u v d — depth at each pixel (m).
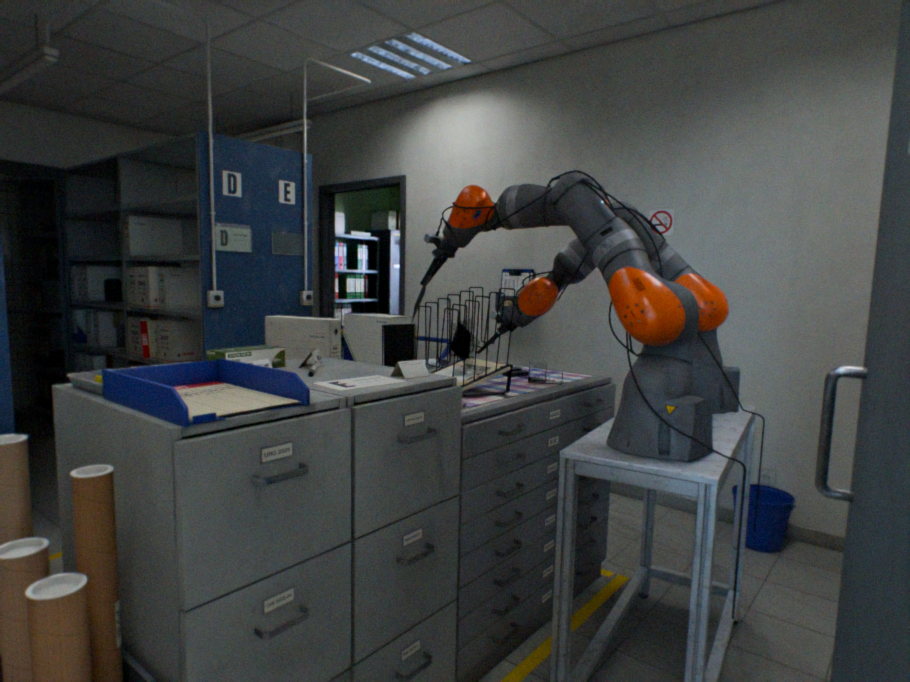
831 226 2.829
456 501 1.675
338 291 7.574
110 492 1.061
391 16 3.161
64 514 1.416
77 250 4.477
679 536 3.040
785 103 2.909
